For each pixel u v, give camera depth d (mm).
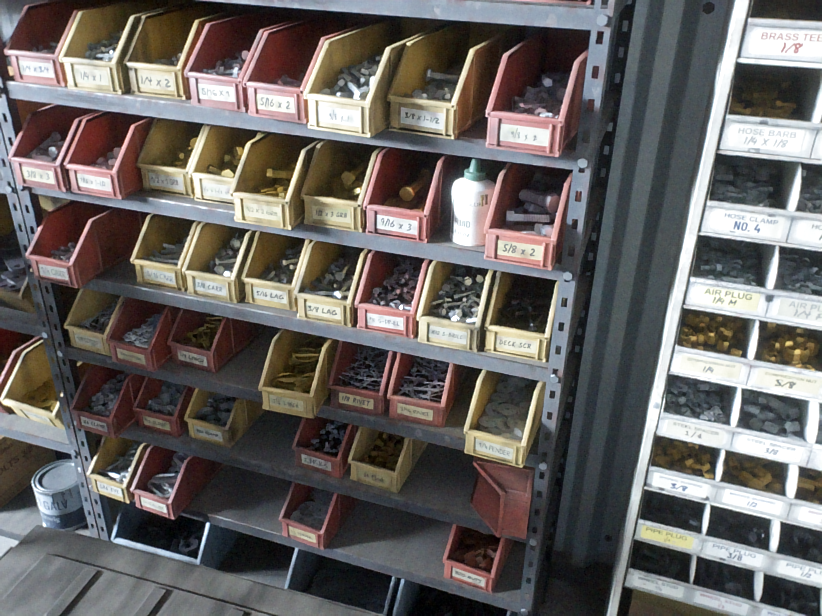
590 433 1589
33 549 1368
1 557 1354
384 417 1281
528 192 1103
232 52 1178
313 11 1292
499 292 1176
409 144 1038
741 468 1217
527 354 1141
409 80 1046
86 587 1290
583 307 1329
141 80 1149
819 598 1252
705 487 1148
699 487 1152
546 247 1014
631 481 1424
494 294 1150
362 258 1211
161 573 1324
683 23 1192
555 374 1126
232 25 1165
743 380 1052
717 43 1209
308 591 1601
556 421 1165
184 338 1417
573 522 1718
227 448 1454
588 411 1583
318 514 1497
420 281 1179
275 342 1294
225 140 1267
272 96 1051
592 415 1572
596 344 1513
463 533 1448
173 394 1526
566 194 1020
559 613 1712
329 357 1310
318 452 1377
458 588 1398
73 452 1576
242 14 1262
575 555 1746
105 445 1588
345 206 1112
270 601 1277
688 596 1251
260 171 1192
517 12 917
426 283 1172
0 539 1875
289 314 1248
